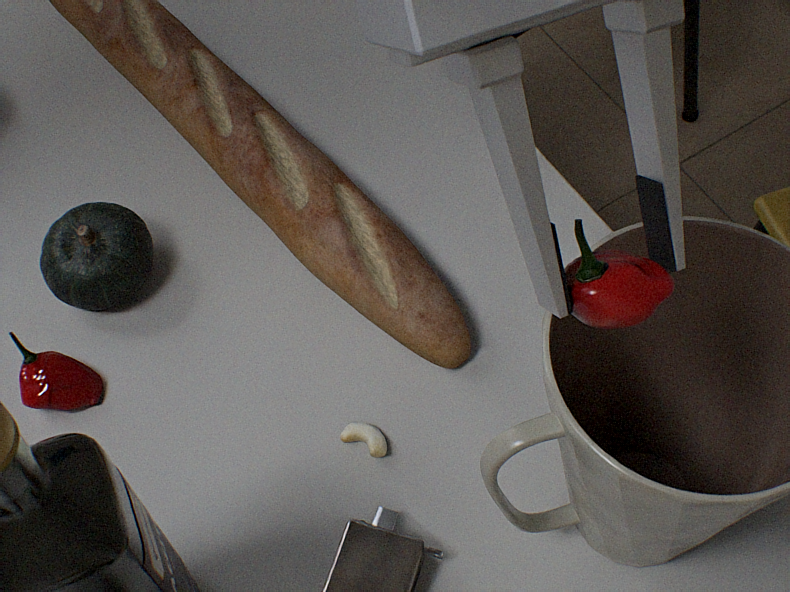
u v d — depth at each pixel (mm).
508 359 675
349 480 638
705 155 1663
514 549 613
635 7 327
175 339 691
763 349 523
